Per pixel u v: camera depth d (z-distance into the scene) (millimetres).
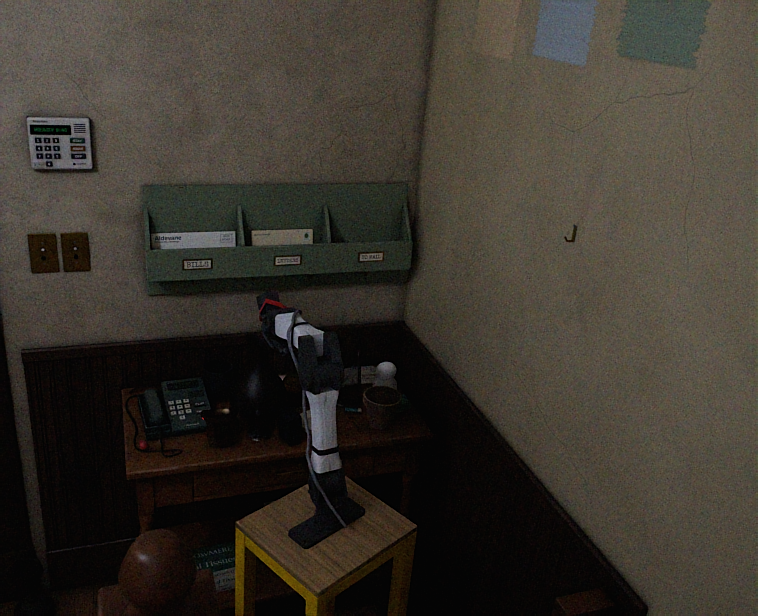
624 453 1433
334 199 2232
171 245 2111
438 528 2300
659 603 1364
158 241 2097
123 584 896
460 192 2034
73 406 2225
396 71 2148
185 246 2125
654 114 1296
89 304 2124
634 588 1430
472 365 2030
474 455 2028
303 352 1655
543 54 1609
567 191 1557
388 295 2447
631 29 1338
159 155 2021
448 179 2102
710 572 1238
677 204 1257
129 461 1911
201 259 2079
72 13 1816
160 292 2168
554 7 1560
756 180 1101
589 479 1547
